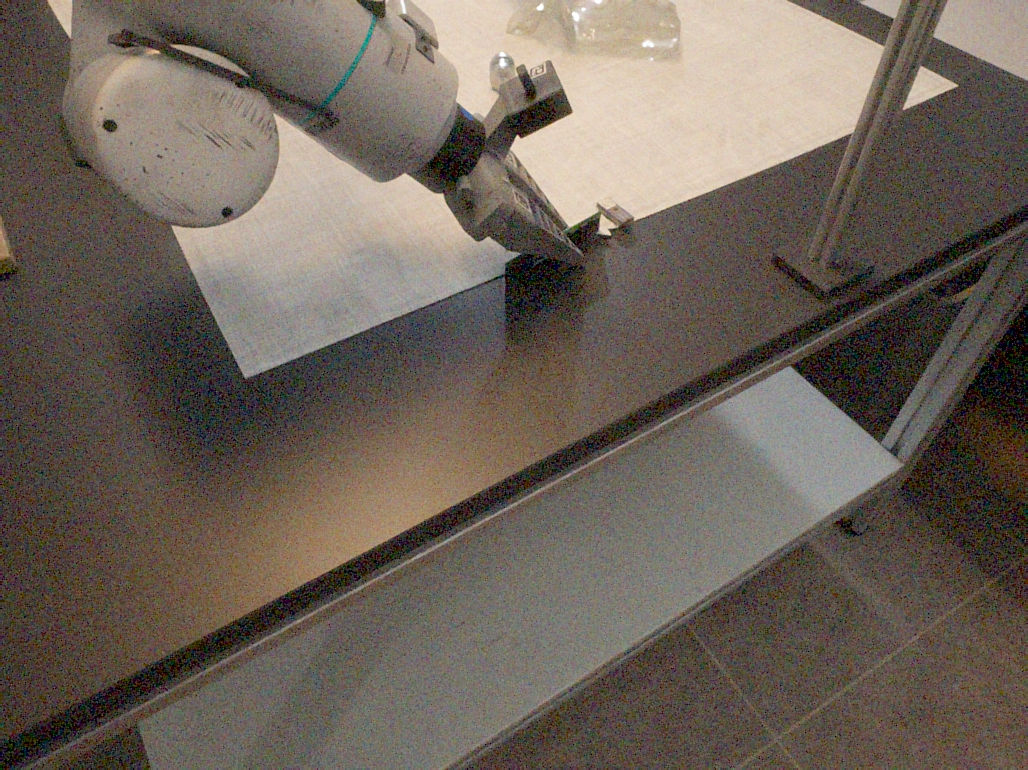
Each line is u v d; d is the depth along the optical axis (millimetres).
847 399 1543
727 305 626
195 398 562
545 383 571
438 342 599
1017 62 1024
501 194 538
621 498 1149
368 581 527
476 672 978
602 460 599
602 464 604
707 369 580
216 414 552
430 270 653
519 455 528
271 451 531
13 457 527
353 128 487
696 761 1128
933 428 1151
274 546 482
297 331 605
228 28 427
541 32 944
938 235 686
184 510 500
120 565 474
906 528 1383
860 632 1256
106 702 432
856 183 577
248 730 932
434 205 713
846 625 1264
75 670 431
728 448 1209
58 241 680
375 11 466
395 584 1058
